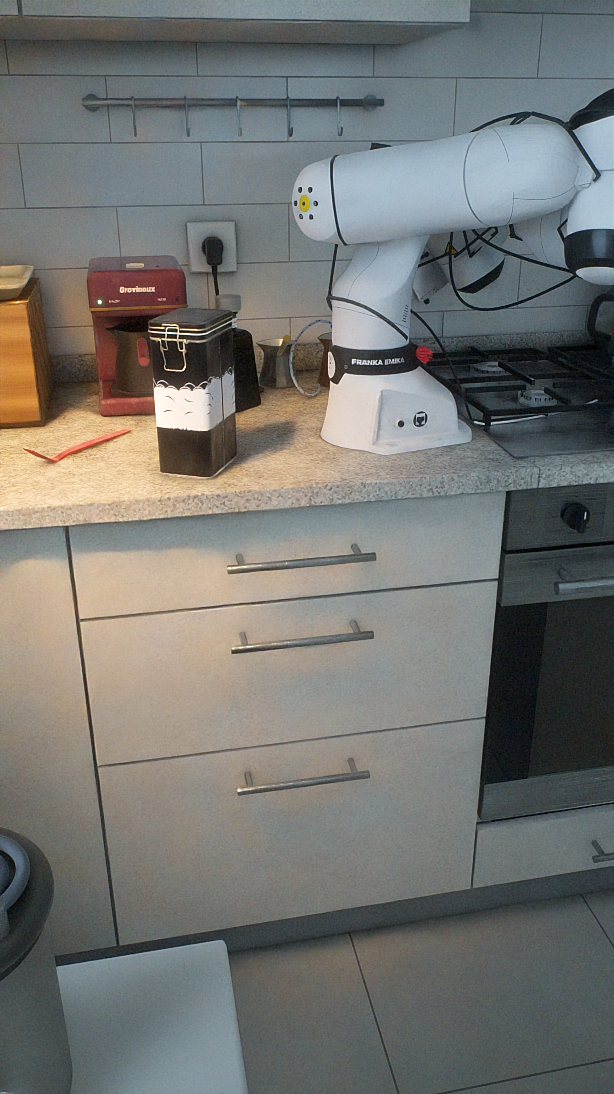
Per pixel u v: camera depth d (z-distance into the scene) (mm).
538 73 1613
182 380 1151
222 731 1340
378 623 1318
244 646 1242
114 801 1352
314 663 1324
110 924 1446
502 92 1614
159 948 1567
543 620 1367
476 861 1551
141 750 1325
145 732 1314
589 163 1011
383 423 1294
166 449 1198
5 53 1441
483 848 1542
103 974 674
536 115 1034
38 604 1201
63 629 1223
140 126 1521
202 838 1413
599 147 1019
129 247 1594
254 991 1533
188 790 1371
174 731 1323
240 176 1584
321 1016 1489
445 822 1501
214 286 1650
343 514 1237
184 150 1549
